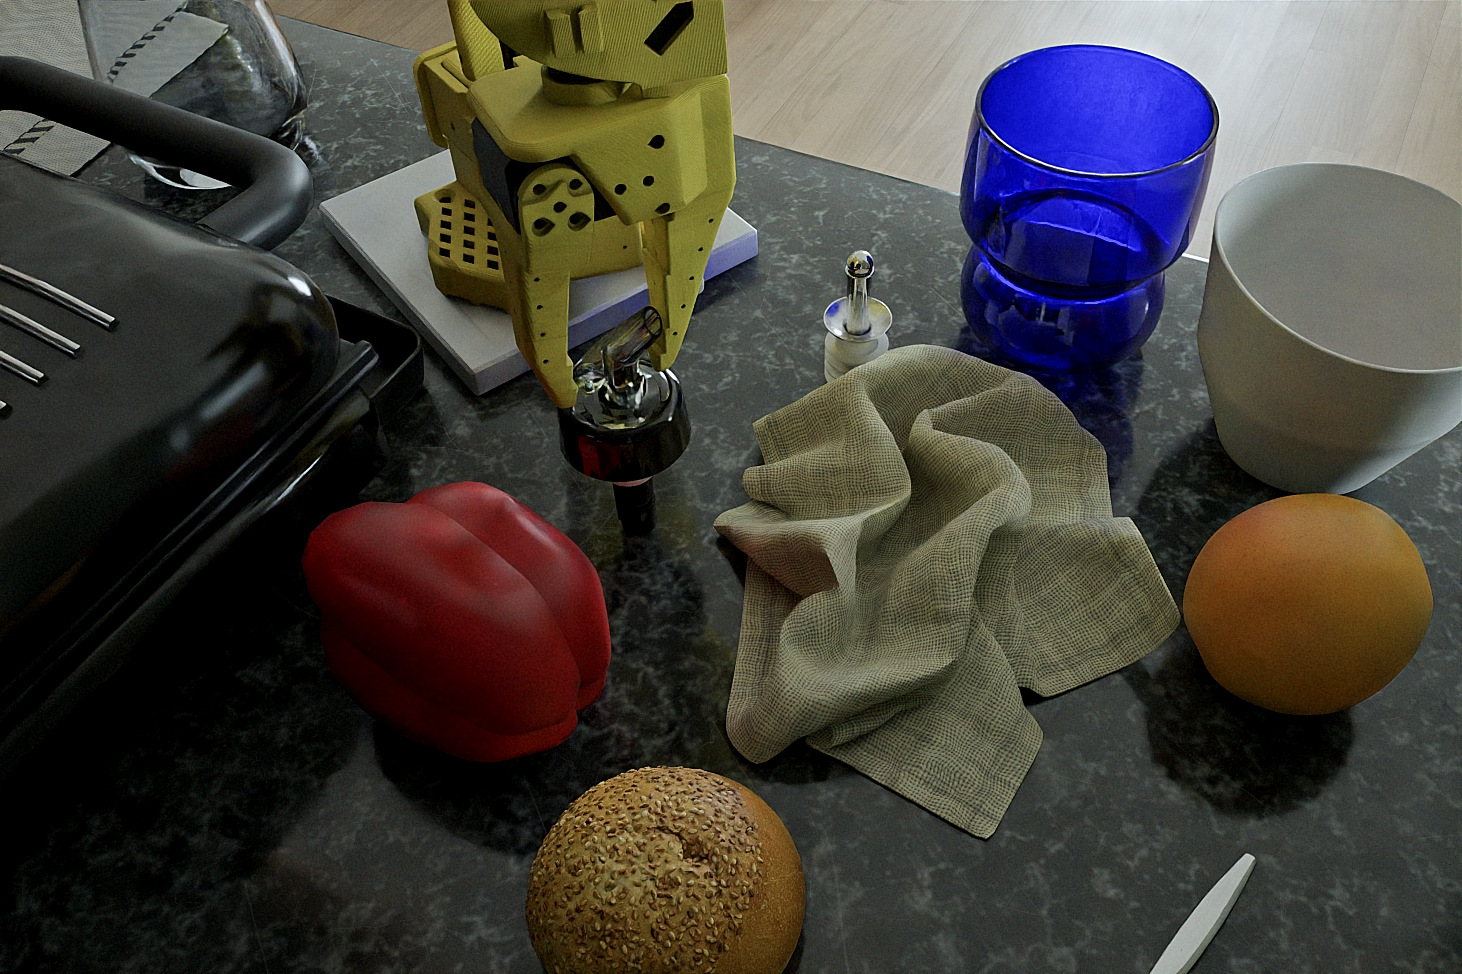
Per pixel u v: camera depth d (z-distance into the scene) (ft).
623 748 1.339
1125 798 1.282
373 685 1.239
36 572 1.132
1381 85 7.341
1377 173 1.484
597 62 1.084
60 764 1.225
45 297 1.258
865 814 1.281
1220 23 7.831
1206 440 1.589
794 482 1.503
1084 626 1.408
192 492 1.253
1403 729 1.321
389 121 2.109
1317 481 1.478
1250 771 1.296
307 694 1.396
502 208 1.173
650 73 1.103
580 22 1.044
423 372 1.673
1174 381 1.657
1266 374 1.368
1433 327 1.518
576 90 1.111
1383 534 1.214
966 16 7.991
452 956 1.203
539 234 1.132
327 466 1.424
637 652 1.416
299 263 1.878
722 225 1.822
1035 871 1.236
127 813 1.312
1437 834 1.246
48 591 1.143
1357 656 1.195
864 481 1.467
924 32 7.888
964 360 1.566
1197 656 1.387
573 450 1.369
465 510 1.271
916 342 1.722
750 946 1.116
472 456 1.616
